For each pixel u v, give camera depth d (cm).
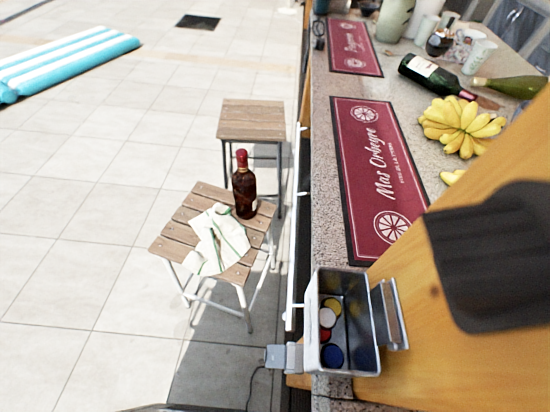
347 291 33.2
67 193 163.6
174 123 215.4
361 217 54.1
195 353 114.9
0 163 175.0
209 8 397.2
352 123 75.1
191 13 378.2
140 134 203.7
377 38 117.9
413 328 20.0
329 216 54.2
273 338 120.8
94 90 237.1
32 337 114.2
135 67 268.6
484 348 13.5
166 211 160.5
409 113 81.5
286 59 305.9
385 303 22.6
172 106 230.3
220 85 258.5
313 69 95.6
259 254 146.9
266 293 133.6
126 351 113.5
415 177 62.9
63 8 354.8
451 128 72.0
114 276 133.4
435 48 97.3
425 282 19.1
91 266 135.8
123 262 138.3
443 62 108.2
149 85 249.0
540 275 9.9
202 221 82.7
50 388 103.9
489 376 13.0
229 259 75.6
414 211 56.2
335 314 32.3
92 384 105.6
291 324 104.2
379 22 113.2
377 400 26.0
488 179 14.3
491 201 12.4
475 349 14.0
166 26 341.6
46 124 203.1
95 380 106.5
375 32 118.5
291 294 111.7
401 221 54.2
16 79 219.9
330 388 30.9
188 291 131.4
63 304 123.4
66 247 141.3
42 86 226.8
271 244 112.9
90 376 107.2
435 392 16.8
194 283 134.1
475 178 15.3
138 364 110.9
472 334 13.9
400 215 55.2
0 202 156.0
